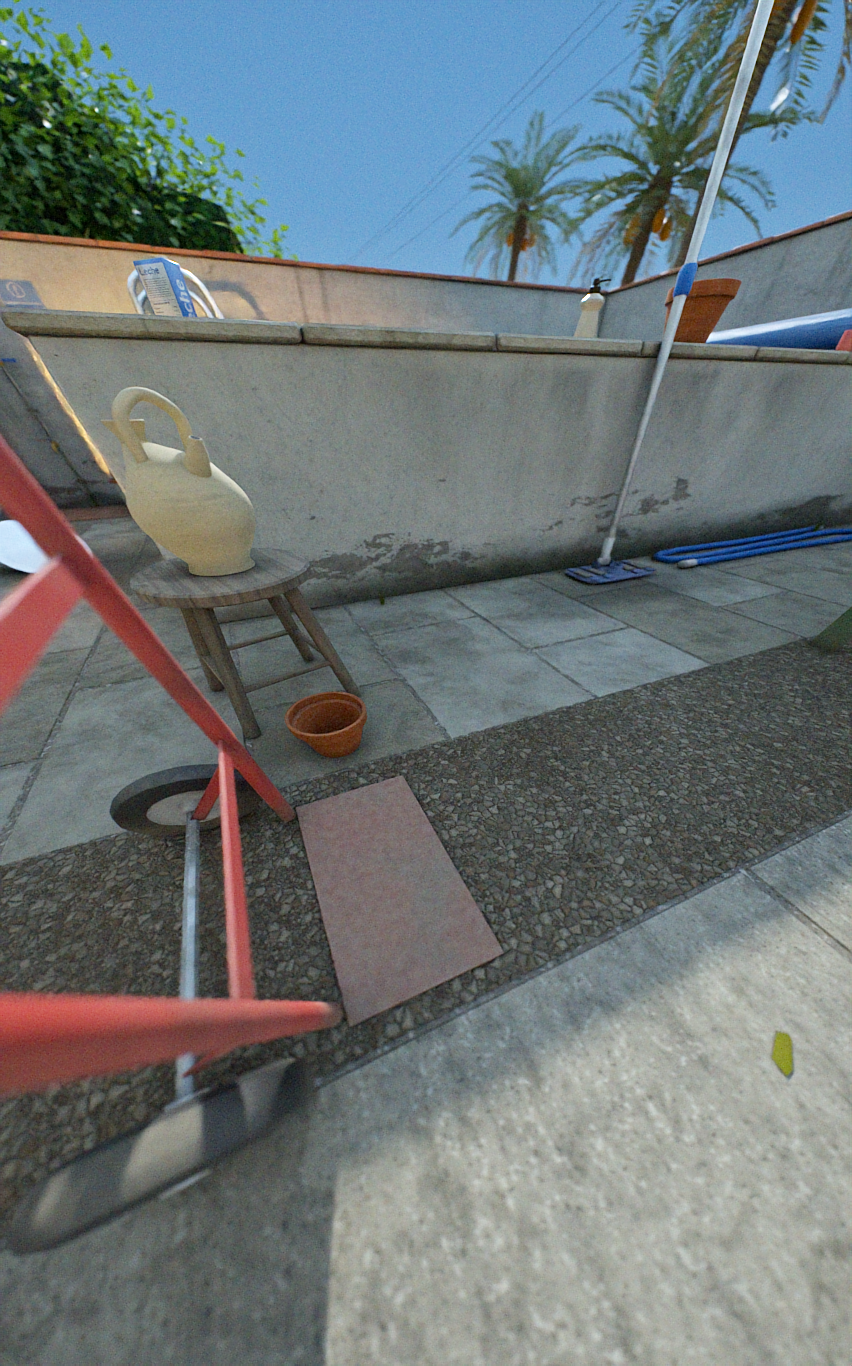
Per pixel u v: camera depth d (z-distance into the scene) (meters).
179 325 0.791
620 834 0.631
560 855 0.602
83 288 2.458
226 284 2.659
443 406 1.086
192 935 0.436
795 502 1.986
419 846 0.613
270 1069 0.323
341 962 0.485
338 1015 0.417
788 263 2.465
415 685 0.995
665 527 1.771
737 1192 0.339
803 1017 0.436
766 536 2.024
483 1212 0.333
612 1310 0.295
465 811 0.673
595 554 1.734
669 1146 0.361
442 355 1.000
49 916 0.540
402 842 0.620
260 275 2.686
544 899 0.548
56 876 0.588
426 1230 0.326
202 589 0.611
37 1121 0.381
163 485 0.534
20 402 2.710
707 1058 0.410
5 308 0.705
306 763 0.774
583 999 0.453
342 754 0.776
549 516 1.492
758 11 0.780
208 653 0.883
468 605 1.415
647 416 1.270
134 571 1.818
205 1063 0.319
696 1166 0.351
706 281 1.151
